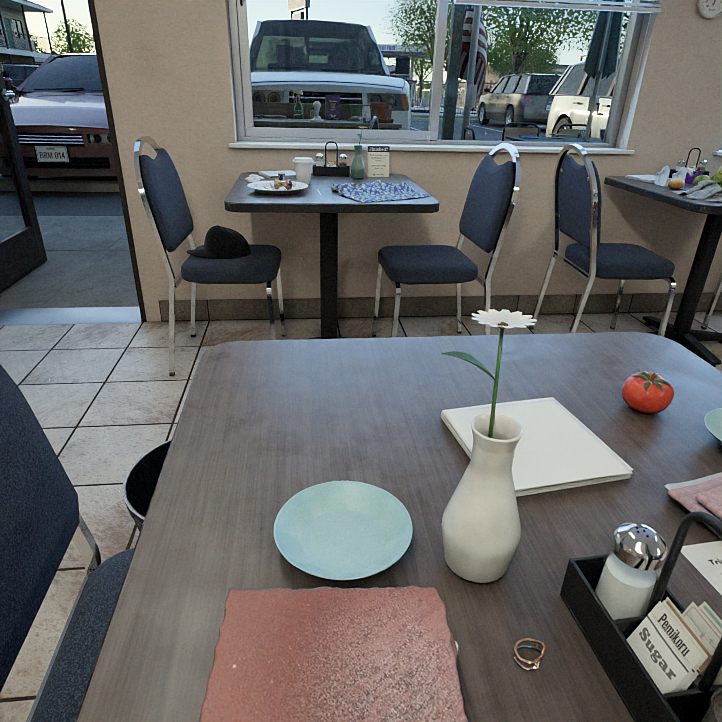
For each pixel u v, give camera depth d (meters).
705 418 0.637
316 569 0.442
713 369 0.802
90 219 4.874
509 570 0.455
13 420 0.678
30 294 3.138
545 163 2.695
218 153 2.508
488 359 0.813
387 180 2.384
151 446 1.859
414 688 0.322
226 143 2.493
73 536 0.843
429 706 0.313
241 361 0.786
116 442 1.875
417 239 2.796
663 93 2.608
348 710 0.310
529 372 0.779
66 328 2.725
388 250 2.419
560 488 0.549
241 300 2.829
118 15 2.231
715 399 0.723
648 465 0.589
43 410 2.044
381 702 0.314
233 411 0.665
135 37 2.272
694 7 2.456
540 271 2.952
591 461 0.571
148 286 2.749
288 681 0.324
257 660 0.335
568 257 2.585
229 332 2.732
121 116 2.396
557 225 2.623
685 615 0.365
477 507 0.411
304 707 0.311
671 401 0.676
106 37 2.261
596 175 2.171
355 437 0.622
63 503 0.750
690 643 0.332
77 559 1.412
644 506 0.530
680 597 0.435
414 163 2.625
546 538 0.489
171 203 2.147
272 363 0.783
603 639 0.376
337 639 0.350
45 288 3.234
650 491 0.551
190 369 2.368
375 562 0.453
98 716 0.342
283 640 0.348
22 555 0.641
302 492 0.505
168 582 0.435
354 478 0.557
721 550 0.481
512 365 0.797
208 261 2.193
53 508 0.724
